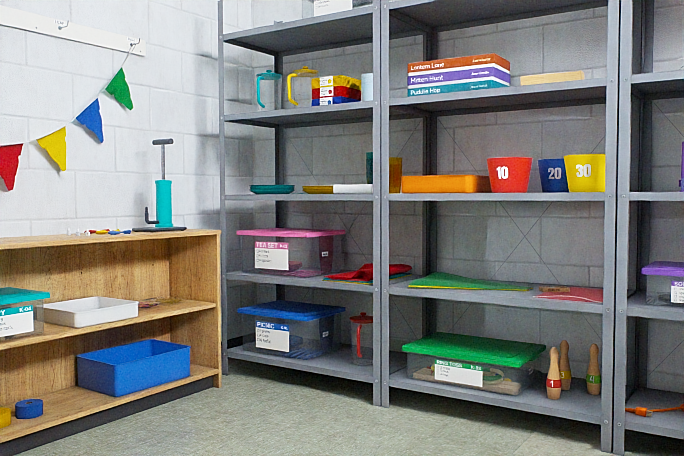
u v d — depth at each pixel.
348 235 3.298
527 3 2.602
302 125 3.397
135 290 2.943
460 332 2.982
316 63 3.362
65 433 2.353
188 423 2.497
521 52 2.771
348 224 3.296
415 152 3.069
